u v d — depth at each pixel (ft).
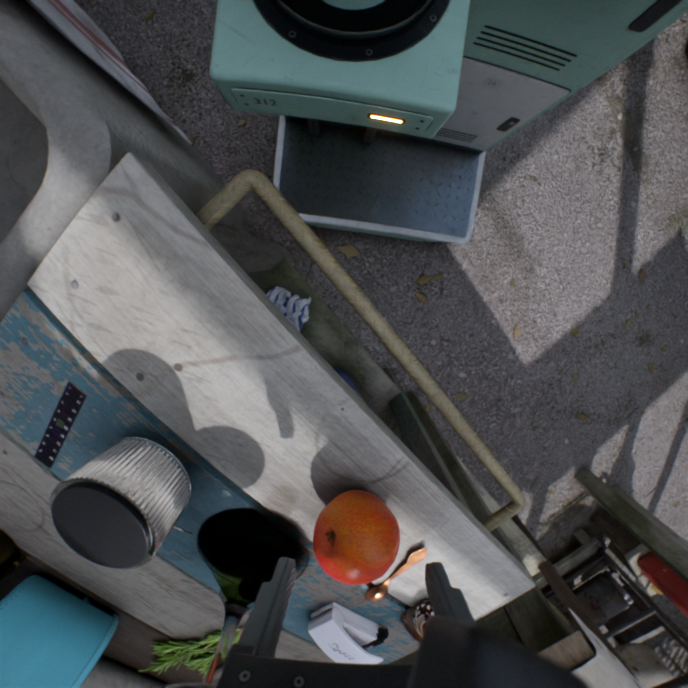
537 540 4.489
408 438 2.118
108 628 0.832
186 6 2.258
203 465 0.769
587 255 3.193
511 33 1.017
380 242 3.013
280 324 0.672
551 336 3.440
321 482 0.799
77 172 0.547
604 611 3.729
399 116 0.607
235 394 0.710
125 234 0.590
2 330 0.619
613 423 3.915
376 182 2.364
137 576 0.878
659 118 2.792
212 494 0.787
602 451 4.048
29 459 0.726
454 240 2.536
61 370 0.659
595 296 3.341
